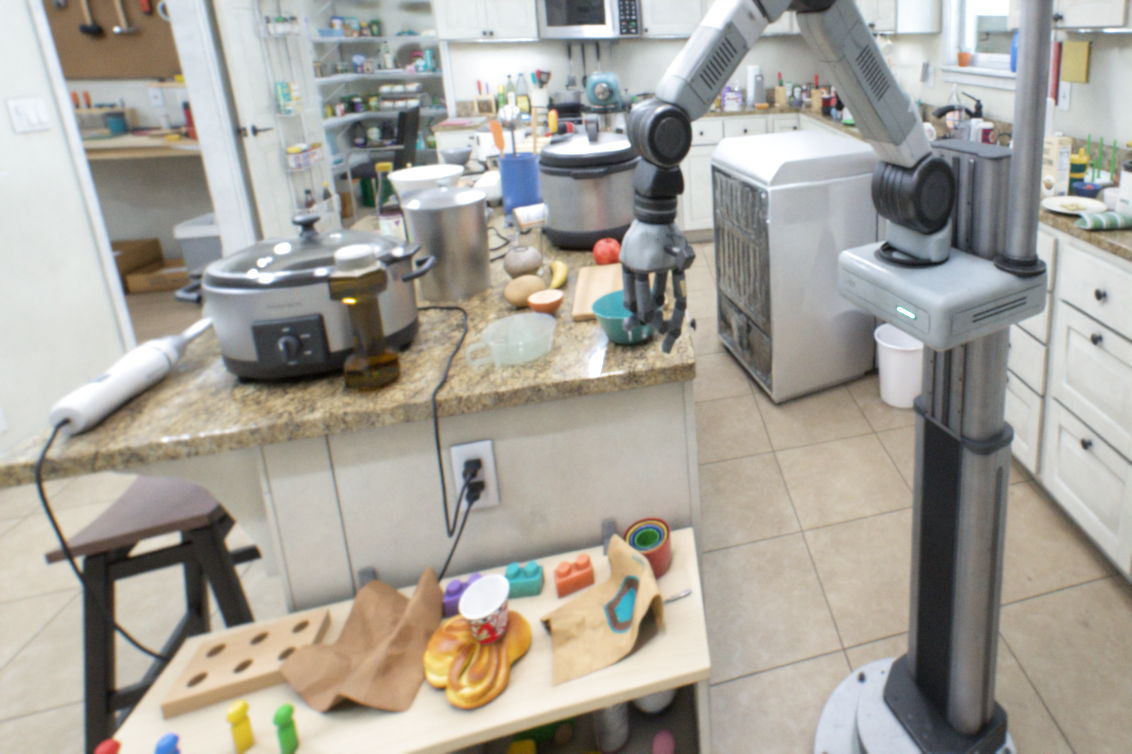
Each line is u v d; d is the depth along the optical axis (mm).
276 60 4365
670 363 1198
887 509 2299
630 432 1233
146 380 1120
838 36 951
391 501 1139
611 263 1679
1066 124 2965
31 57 2775
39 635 1903
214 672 990
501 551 1213
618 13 4945
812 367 2993
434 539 1173
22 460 962
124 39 4489
